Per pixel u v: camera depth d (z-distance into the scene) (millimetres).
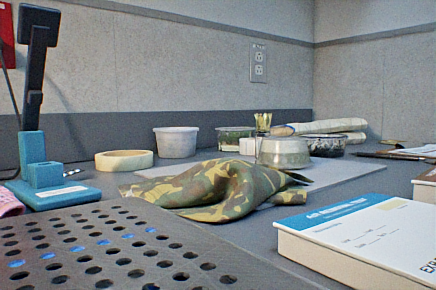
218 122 865
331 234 196
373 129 1018
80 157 639
